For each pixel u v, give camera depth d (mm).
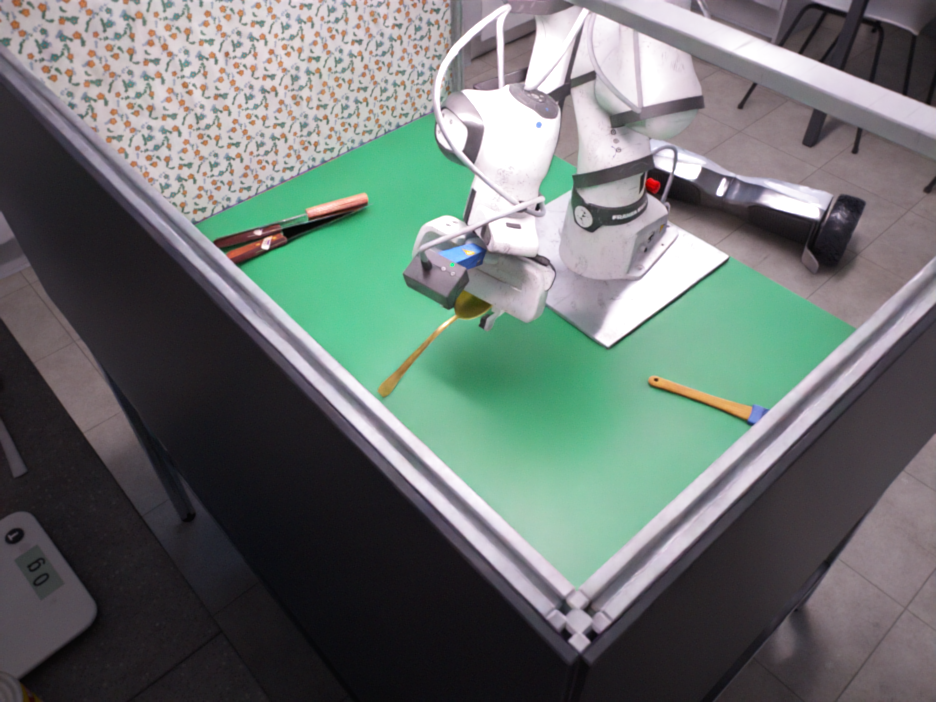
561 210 1454
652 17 655
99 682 713
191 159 1373
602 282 1319
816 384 403
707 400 1144
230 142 1408
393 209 1477
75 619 735
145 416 1098
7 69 641
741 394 1162
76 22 1125
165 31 1219
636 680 417
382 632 569
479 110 978
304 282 1342
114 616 755
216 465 795
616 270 1313
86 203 605
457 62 1652
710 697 1349
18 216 1040
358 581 542
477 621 373
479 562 338
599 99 1119
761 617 790
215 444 728
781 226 2446
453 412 1146
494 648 374
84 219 650
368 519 433
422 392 1173
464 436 1116
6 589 756
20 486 857
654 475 1068
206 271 469
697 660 585
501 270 1041
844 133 2947
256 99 1395
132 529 819
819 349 1221
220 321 464
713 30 637
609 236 1272
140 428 1583
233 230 1440
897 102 558
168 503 1890
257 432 548
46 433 906
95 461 878
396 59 1561
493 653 380
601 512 1030
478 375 1194
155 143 1311
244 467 667
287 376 412
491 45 3402
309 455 464
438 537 353
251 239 1397
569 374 1193
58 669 721
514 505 1039
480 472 1075
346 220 1456
